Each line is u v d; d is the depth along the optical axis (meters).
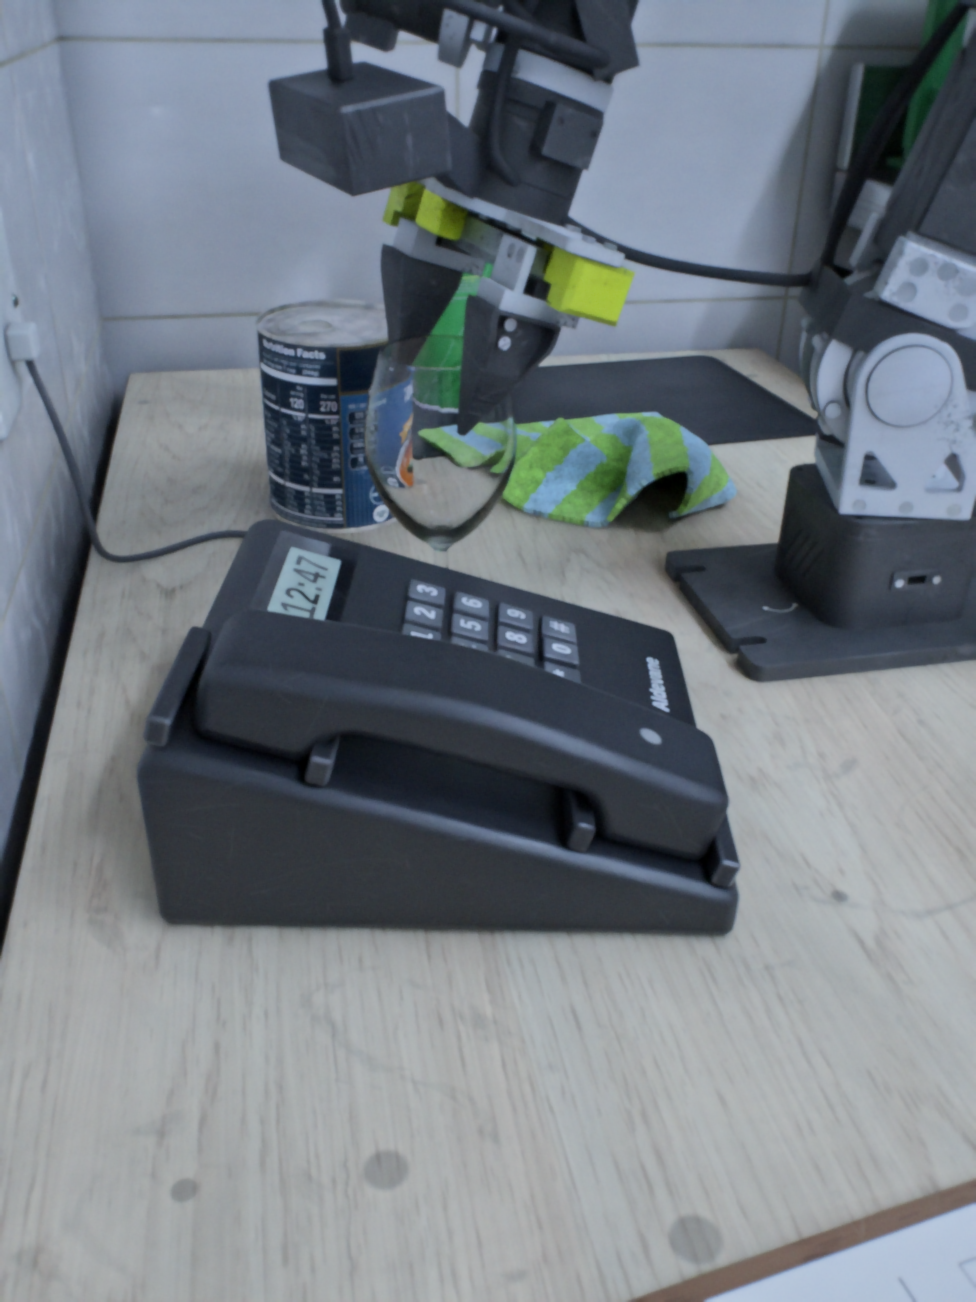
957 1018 0.373
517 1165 0.324
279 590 0.468
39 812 0.455
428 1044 0.360
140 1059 0.353
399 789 0.385
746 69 0.943
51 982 0.379
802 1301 0.288
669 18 0.913
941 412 0.525
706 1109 0.341
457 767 0.405
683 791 0.382
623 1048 0.360
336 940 0.398
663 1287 0.294
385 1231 0.306
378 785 0.383
